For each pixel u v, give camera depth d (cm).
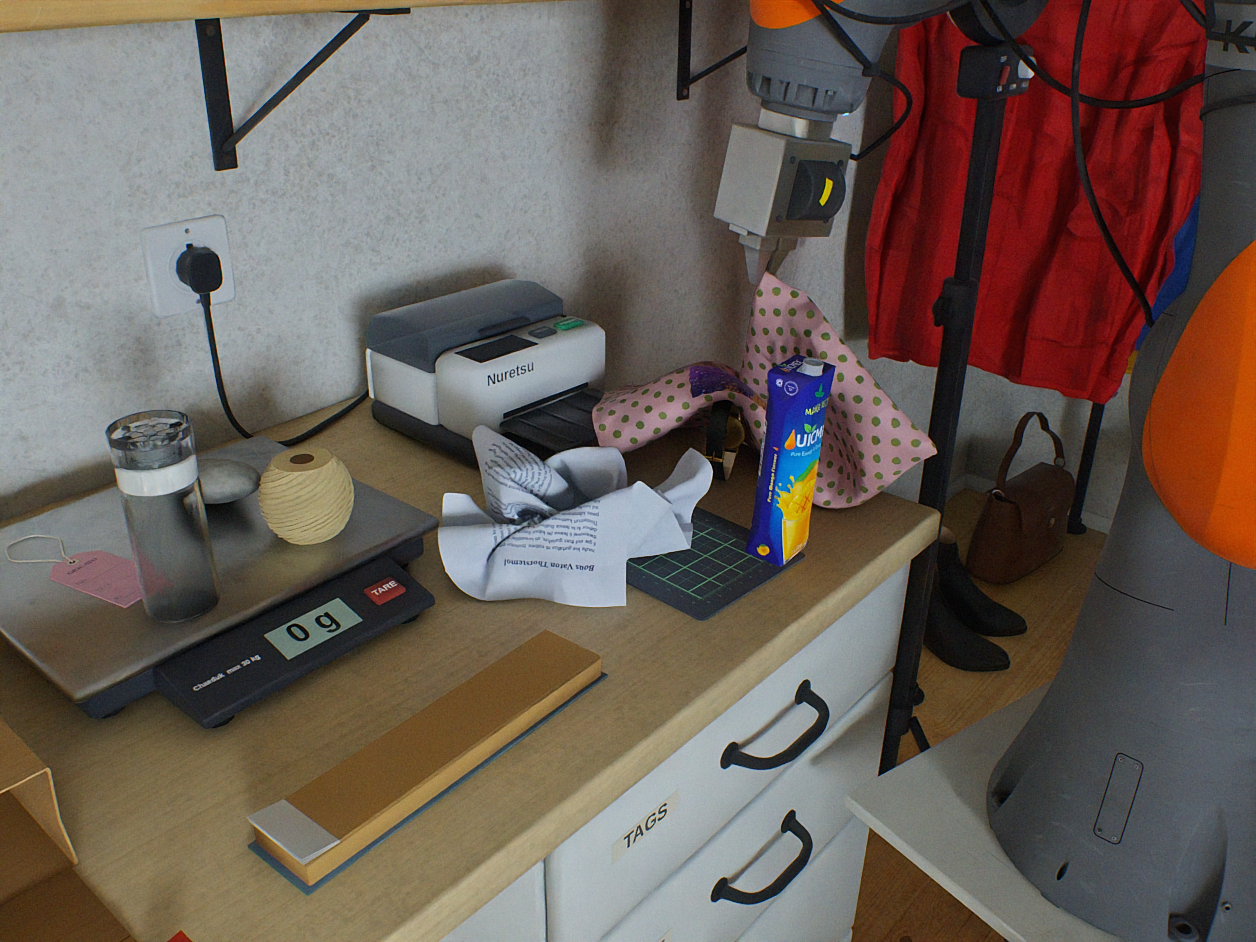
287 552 79.7
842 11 74.6
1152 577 72.6
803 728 88.7
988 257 172.9
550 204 132.1
